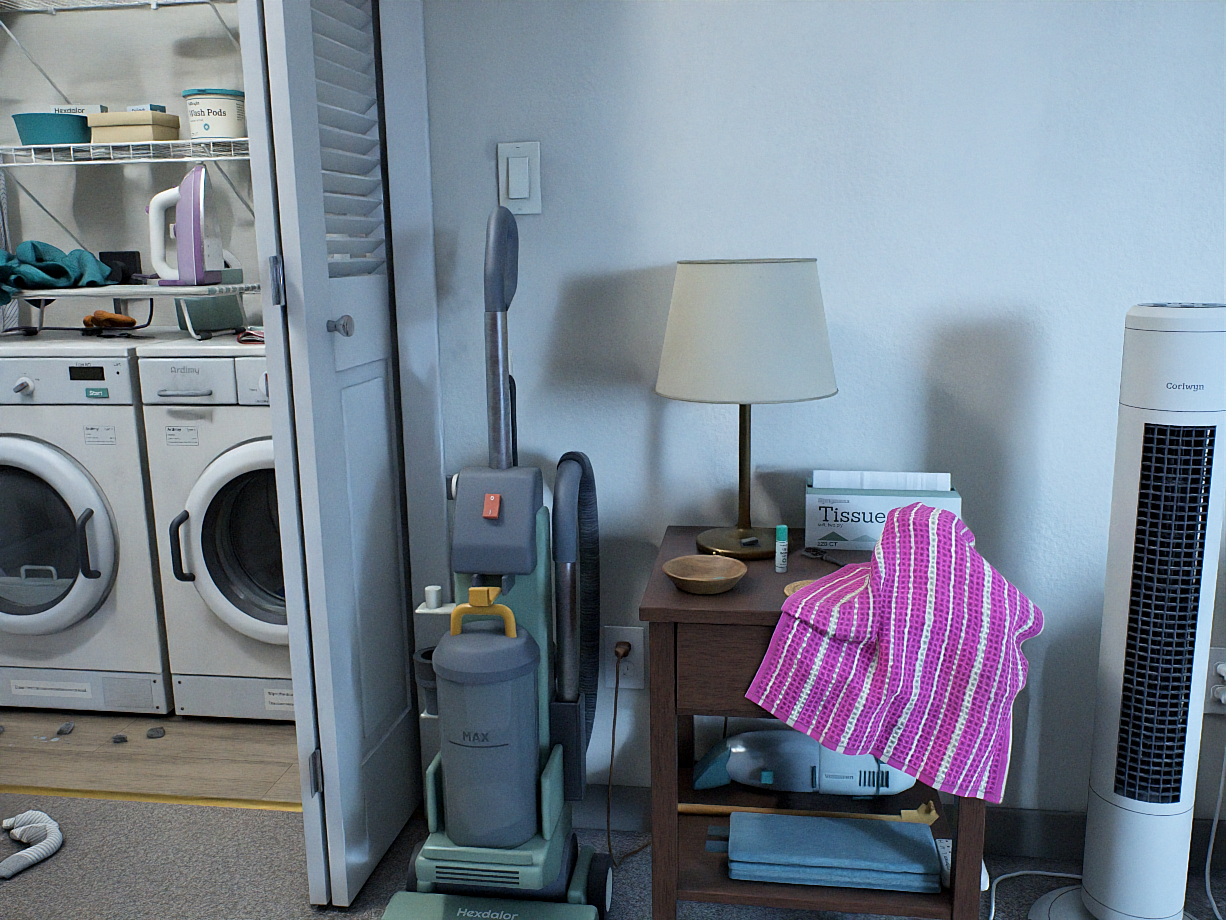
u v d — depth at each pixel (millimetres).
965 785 1313
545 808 1500
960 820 1366
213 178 2869
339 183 1613
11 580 2385
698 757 1864
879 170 1628
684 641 1369
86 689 2389
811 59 1611
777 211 1662
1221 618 1687
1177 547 1413
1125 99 1559
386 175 1764
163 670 2357
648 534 1797
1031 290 1631
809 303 1471
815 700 1334
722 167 1661
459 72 1691
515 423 1586
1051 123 1580
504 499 1526
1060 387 1653
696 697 1381
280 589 2430
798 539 1658
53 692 2404
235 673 2324
